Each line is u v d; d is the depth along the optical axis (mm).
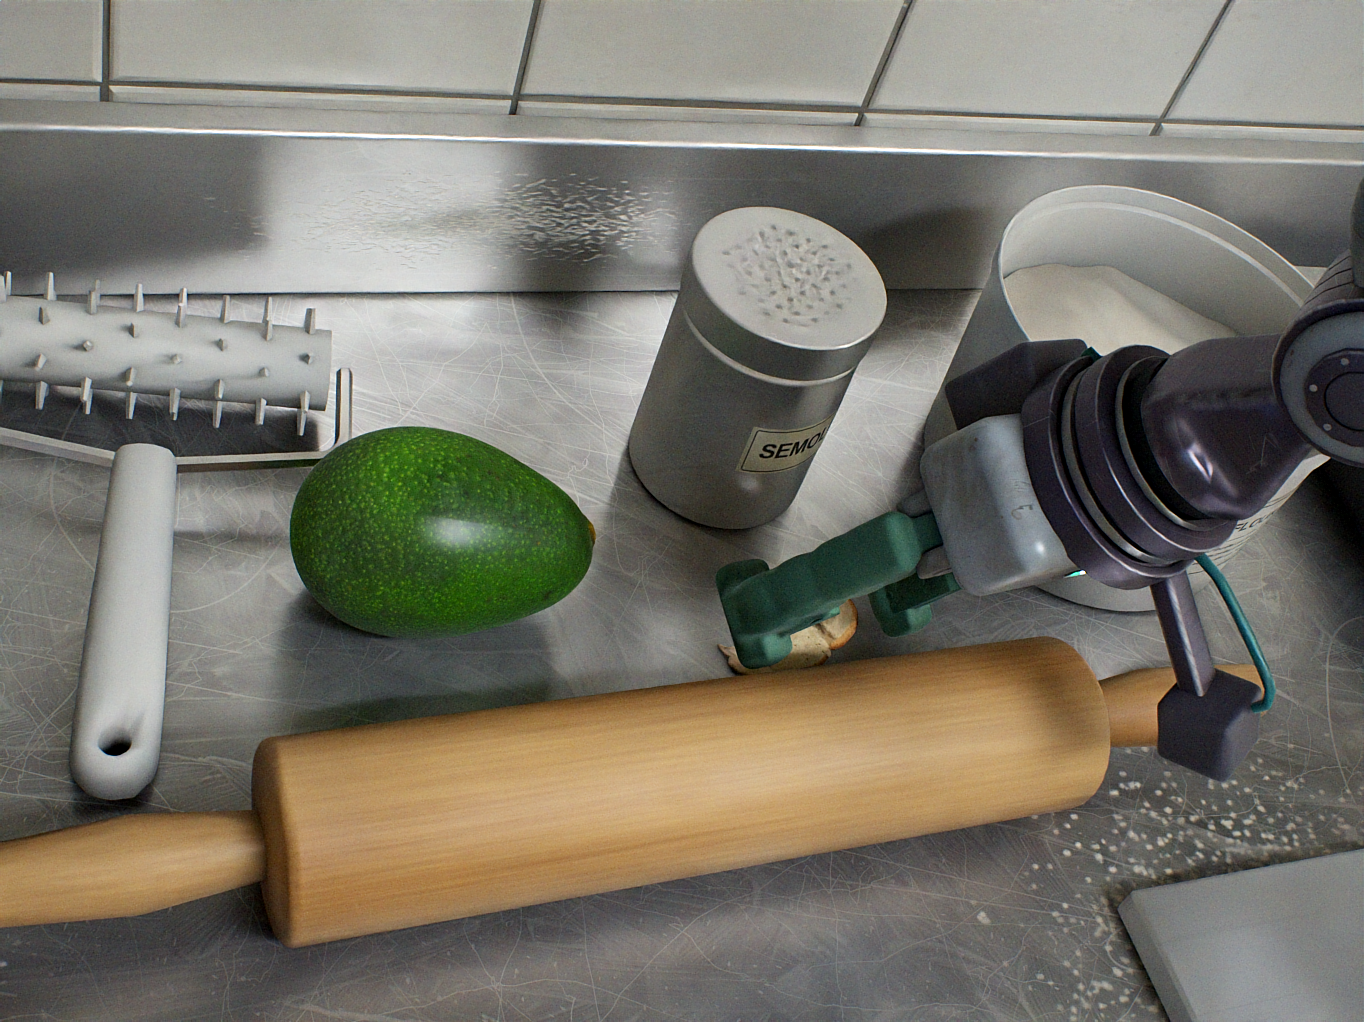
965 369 674
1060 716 568
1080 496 488
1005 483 493
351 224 658
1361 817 651
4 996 478
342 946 513
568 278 713
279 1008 496
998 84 724
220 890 485
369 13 611
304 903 472
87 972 488
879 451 709
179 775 535
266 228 648
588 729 513
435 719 510
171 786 532
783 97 696
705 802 517
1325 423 436
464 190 659
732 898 558
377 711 568
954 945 568
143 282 652
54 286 641
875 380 737
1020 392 518
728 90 685
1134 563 495
